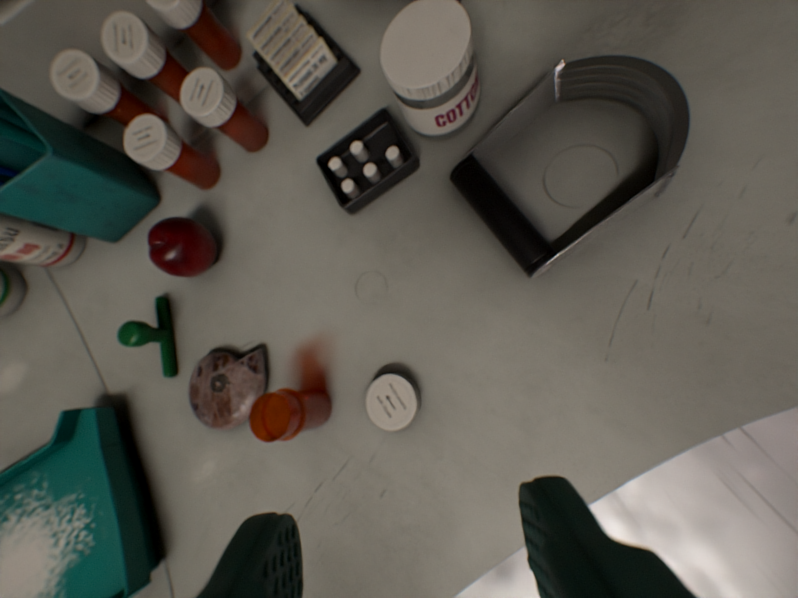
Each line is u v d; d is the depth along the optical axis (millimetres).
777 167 317
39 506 434
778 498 415
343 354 391
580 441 319
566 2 382
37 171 404
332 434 381
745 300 306
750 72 332
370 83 432
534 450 328
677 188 330
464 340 358
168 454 430
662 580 69
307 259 421
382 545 351
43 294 516
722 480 424
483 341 353
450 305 367
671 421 306
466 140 389
